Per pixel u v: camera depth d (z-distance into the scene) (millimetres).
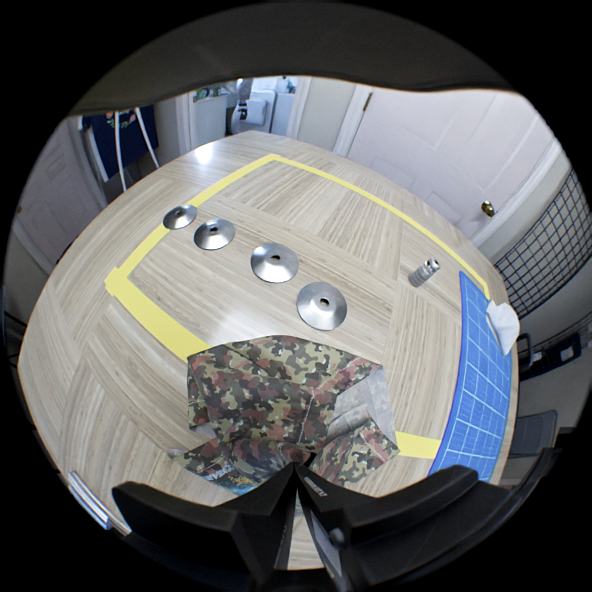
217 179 287
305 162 382
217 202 256
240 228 239
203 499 89
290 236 249
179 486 89
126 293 161
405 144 512
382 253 278
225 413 125
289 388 139
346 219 296
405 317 232
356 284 237
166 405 128
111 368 121
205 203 250
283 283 214
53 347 84
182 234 215
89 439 65
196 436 123
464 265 354
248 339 178
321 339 194
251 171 317
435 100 274
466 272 343
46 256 435
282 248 229
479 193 478
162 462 97
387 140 535
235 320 183
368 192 372
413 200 435
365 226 300
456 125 313
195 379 132
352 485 125
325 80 380
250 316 189
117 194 1033
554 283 371
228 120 2101
